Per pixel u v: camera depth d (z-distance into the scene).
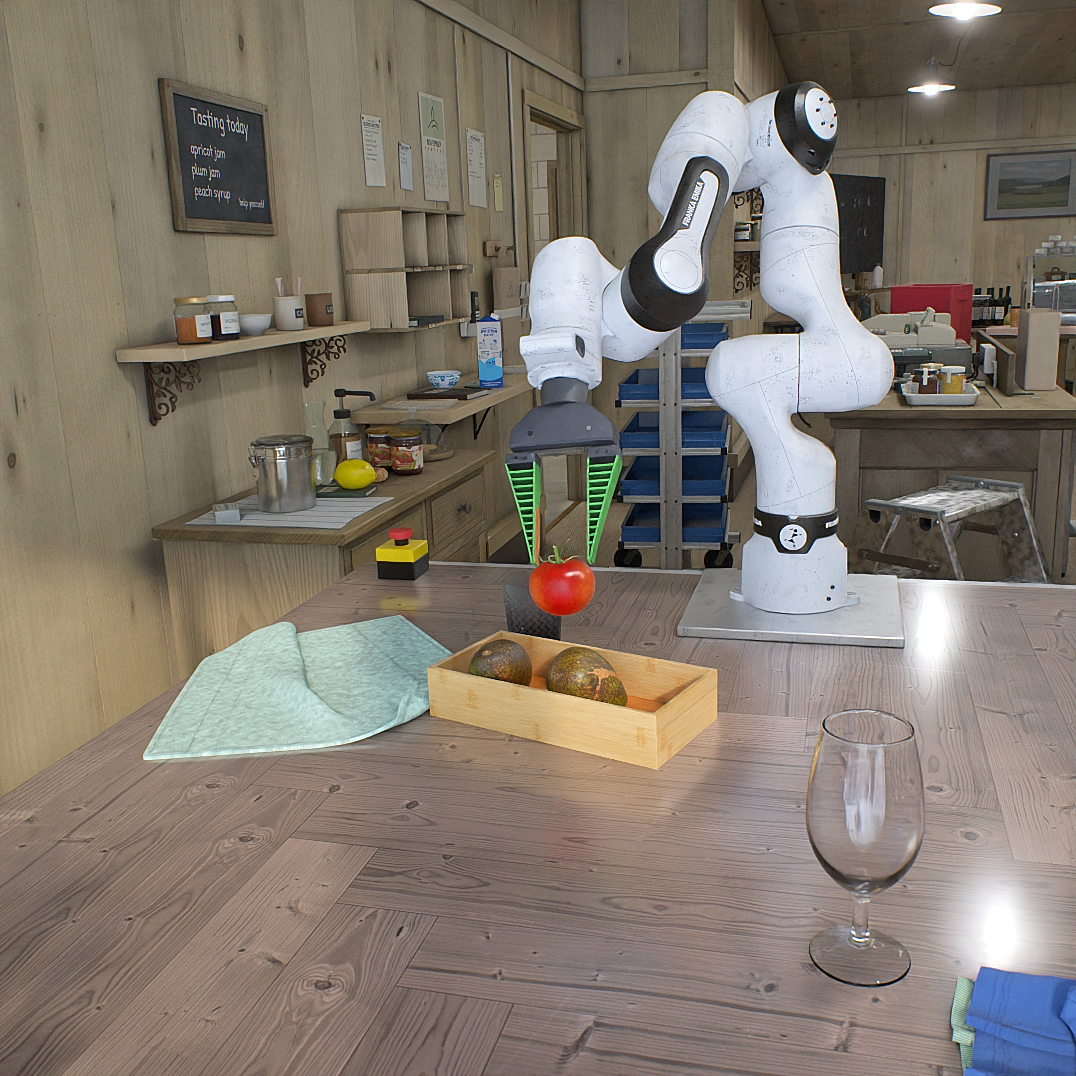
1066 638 1.481
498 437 4.812
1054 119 10.420
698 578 1.819
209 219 2.617
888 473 3.328
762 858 0.973
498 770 1.161
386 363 3.648
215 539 2.316
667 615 1.638
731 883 0.937
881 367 1.495
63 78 2.144
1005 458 3.218
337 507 2.474
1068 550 5.074
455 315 3.835
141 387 2.407
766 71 7.811
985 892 0.910
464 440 4.396
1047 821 1.017
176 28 2.488
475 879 0.958
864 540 2.769
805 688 1.346
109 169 2.283
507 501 4.964
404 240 3.432
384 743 1.237
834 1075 0.715
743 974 0.818
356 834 1.041
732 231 5.980
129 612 2.392
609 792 1.104
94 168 2.238
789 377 1.512
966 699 1.296
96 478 2.274
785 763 1.152
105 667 2.320
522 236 5.057
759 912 0.894
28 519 2.091
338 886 0.955
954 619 1.573
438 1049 0.752
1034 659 1.411
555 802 1.088
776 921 0.881
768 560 1.591
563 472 7.382
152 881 0.974
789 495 1.552
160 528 2.347
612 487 1.259
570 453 1.284
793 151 1.481
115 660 2.351
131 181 2.352
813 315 1.521
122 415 2.348
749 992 0.798
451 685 1.280
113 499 2.328
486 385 3.886
